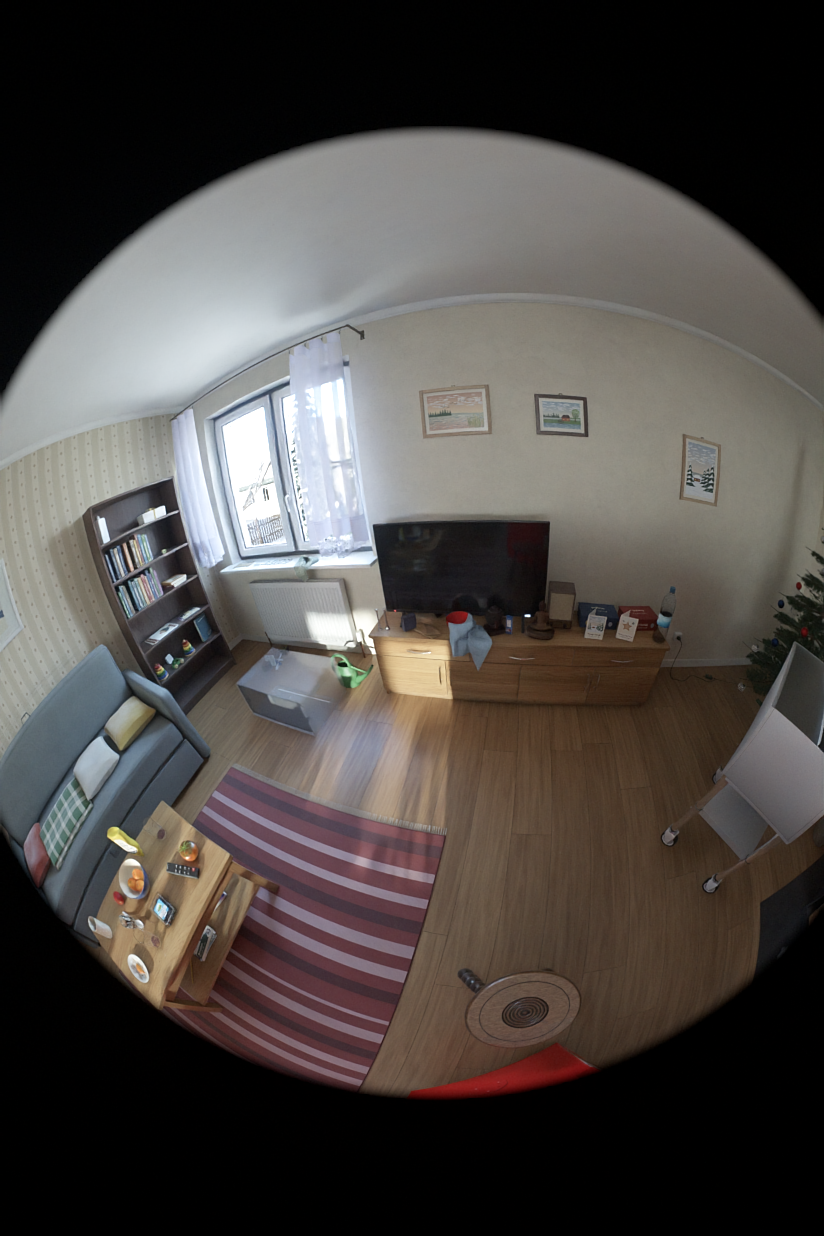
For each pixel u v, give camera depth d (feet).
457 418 4.873
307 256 1.621
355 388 4.867
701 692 5.346
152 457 4.940
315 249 1.515
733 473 3.765
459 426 4.946
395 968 1.884
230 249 0.852
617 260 1.460
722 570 4.842
